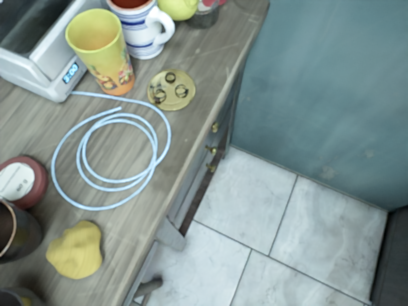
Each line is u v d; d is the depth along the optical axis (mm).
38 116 518
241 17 591
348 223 1267
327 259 1215
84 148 489
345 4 565
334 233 1253
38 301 366
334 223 1268
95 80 543
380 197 1193
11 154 492
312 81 787
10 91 539
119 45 433
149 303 1172
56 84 480
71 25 433
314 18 621
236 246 1244
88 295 410
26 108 525
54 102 528
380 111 771
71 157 487
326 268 1203
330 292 1170
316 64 729
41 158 488
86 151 491
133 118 512
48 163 485
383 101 736
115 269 421
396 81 666
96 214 451
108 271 421
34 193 439
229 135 1151
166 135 498
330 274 1194
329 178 1250
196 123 505
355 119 843
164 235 688
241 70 776
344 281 1183
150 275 1210
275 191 1327
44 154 491
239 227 1272
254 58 811
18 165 457
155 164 472
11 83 546
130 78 514
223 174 1363
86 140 493
